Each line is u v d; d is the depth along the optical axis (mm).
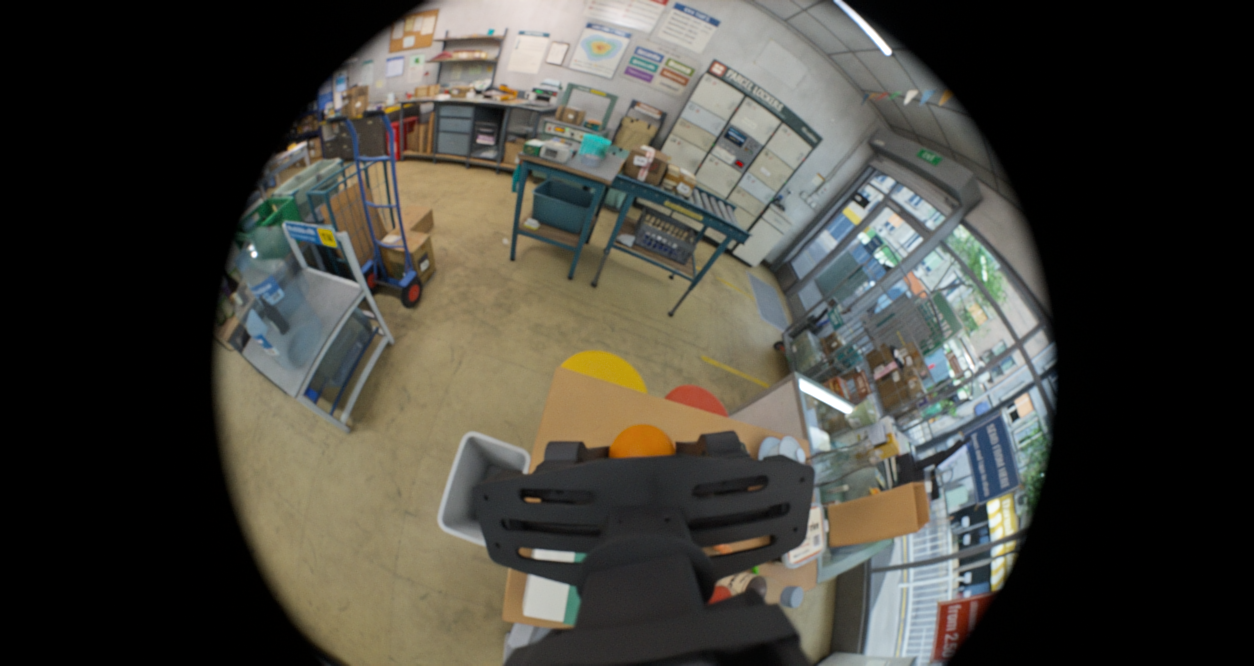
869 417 677
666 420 462
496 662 578
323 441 652
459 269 1445
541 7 786
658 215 1691
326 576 372
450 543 797
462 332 1273
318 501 520
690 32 1109
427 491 856
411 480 839
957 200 744
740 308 2562
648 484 91
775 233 2704
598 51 1382
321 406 703
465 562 785
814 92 1338
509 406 1213
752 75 1421
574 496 106
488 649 603
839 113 1424
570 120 1707
